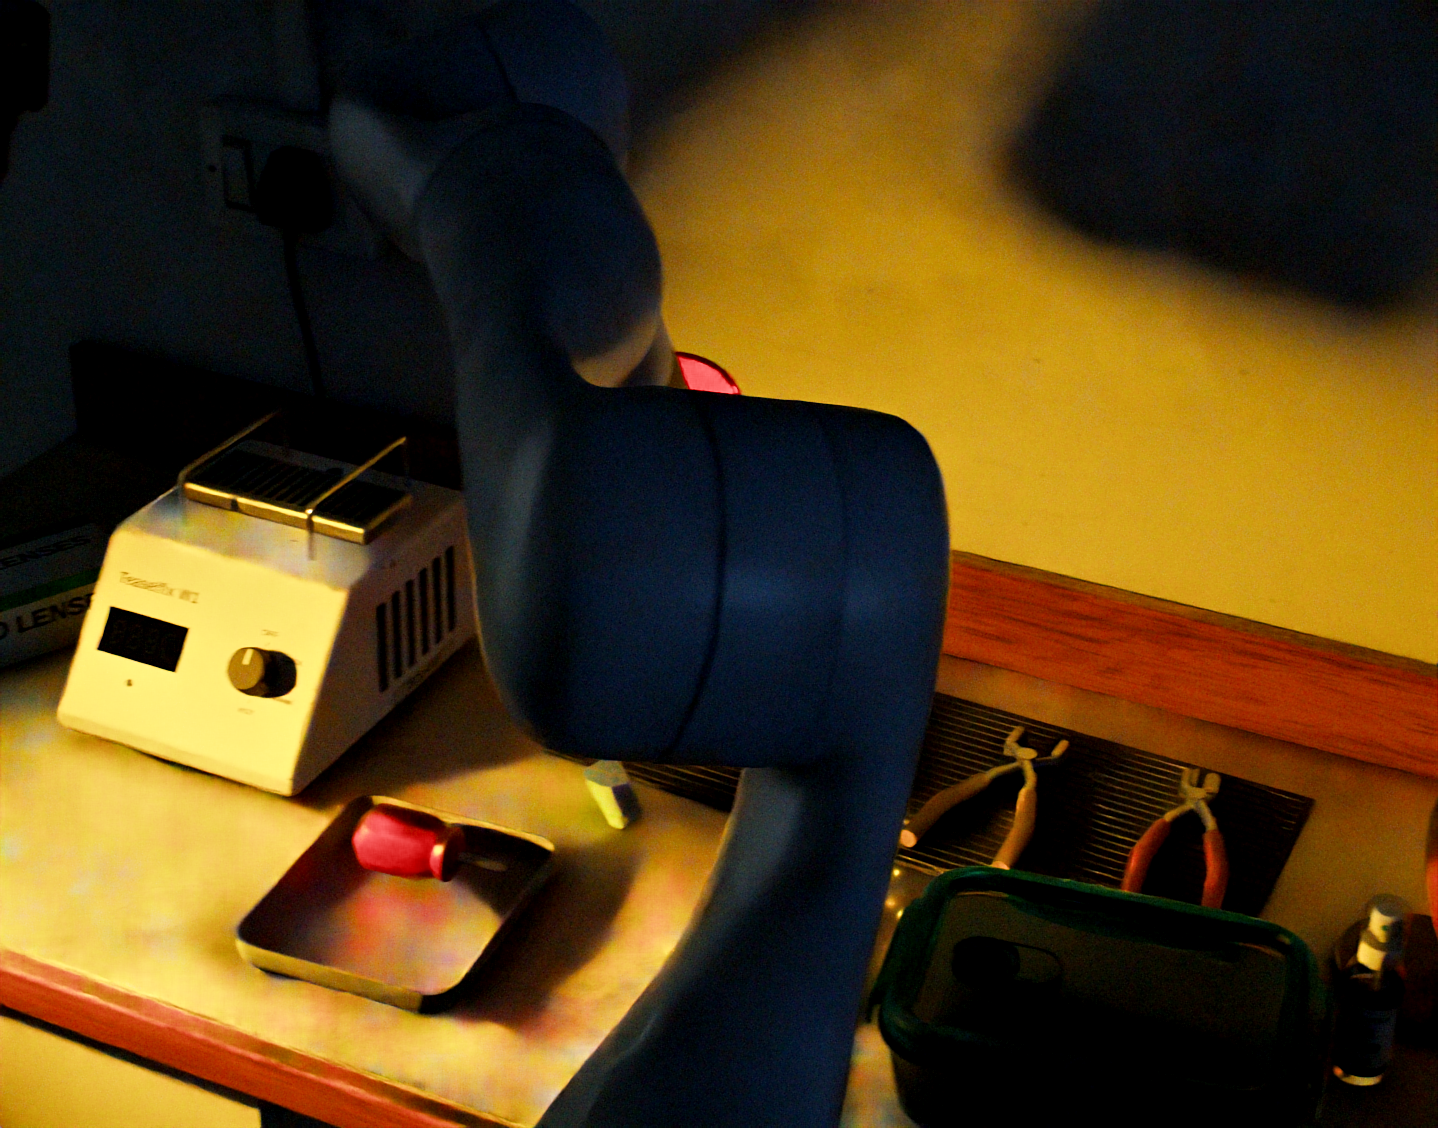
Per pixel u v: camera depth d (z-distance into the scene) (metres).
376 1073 1.196
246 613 1.408
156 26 1.645
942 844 1.380
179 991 1.246
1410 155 1.326
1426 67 1.302
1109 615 1.507
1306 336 1.396
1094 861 1.369
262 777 1.386
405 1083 1.190
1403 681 1.442
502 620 0.566
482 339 0.643
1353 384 1.396
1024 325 1.468
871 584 0.557
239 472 1.484
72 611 1.533
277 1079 1.205
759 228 1.516
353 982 1.236
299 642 1.393
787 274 1.522
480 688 1.515
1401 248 1.350
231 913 1.305
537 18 0.821
